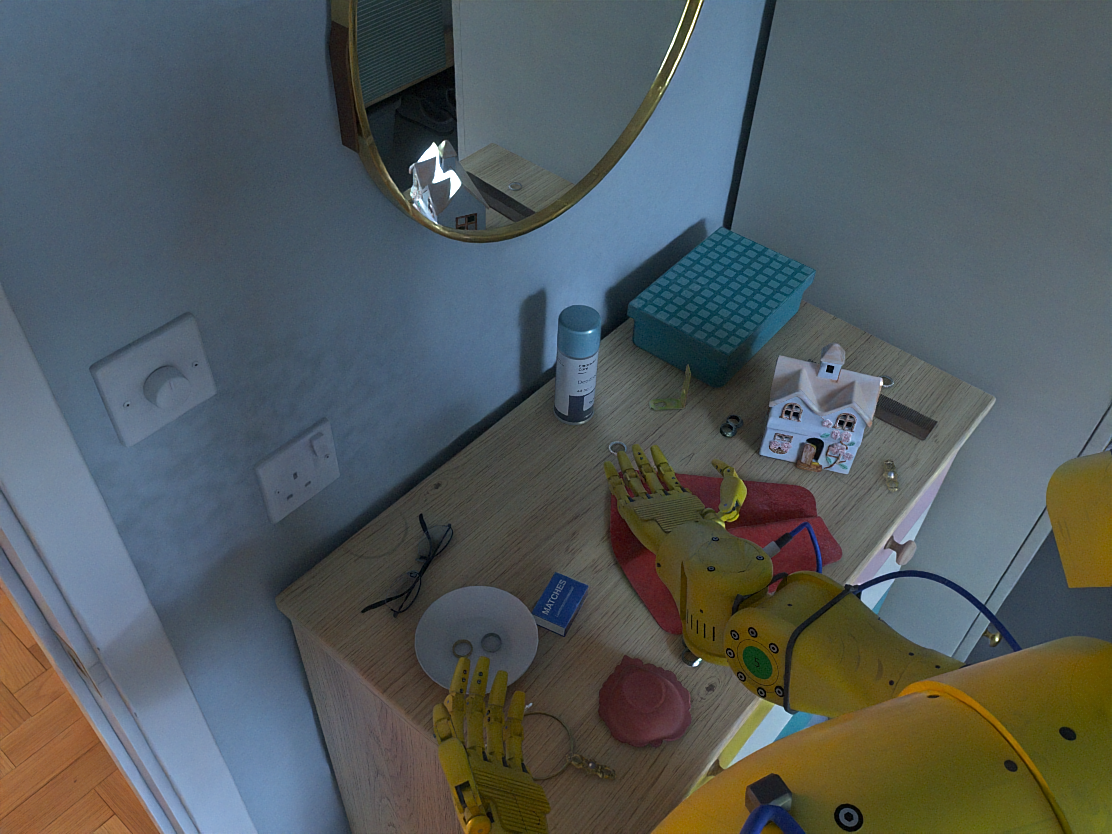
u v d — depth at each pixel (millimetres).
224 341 809
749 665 830
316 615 999
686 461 1159
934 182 1202
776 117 1299
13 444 683
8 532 739
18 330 643
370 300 925
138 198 681
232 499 915
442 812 1072
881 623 805
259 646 1072
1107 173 1067
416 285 968
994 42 1070
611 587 1034
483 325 1097
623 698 925
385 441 1062
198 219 729
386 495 1118
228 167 726
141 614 872
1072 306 1172
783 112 1288
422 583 1029
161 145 675
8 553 788
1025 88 1075
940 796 300
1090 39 1009
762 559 868
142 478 815
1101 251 1115
